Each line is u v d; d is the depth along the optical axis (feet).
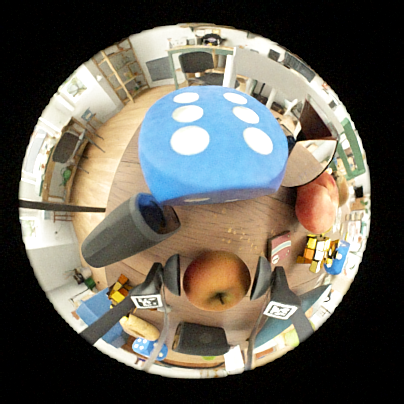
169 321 0.342
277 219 0.381
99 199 3.087
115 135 3.393
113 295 0.220
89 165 3.375
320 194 0.174
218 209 0.403
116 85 1.940
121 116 3.580
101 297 1.229
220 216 0.400
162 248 0.400
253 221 0.389
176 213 0.392
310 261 0.234
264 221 0.385
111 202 0.436
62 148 1.014
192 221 0.404
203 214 0.404
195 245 0.394
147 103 3.519
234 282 0.181
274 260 0.328
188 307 0.357
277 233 0.374
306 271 0.311
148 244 0.169
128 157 0.454
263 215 0.388
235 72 0.264
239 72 0.254
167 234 0.210
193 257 0.389
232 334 0.284
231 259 0.231
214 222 0.399
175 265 0.208
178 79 3.300
